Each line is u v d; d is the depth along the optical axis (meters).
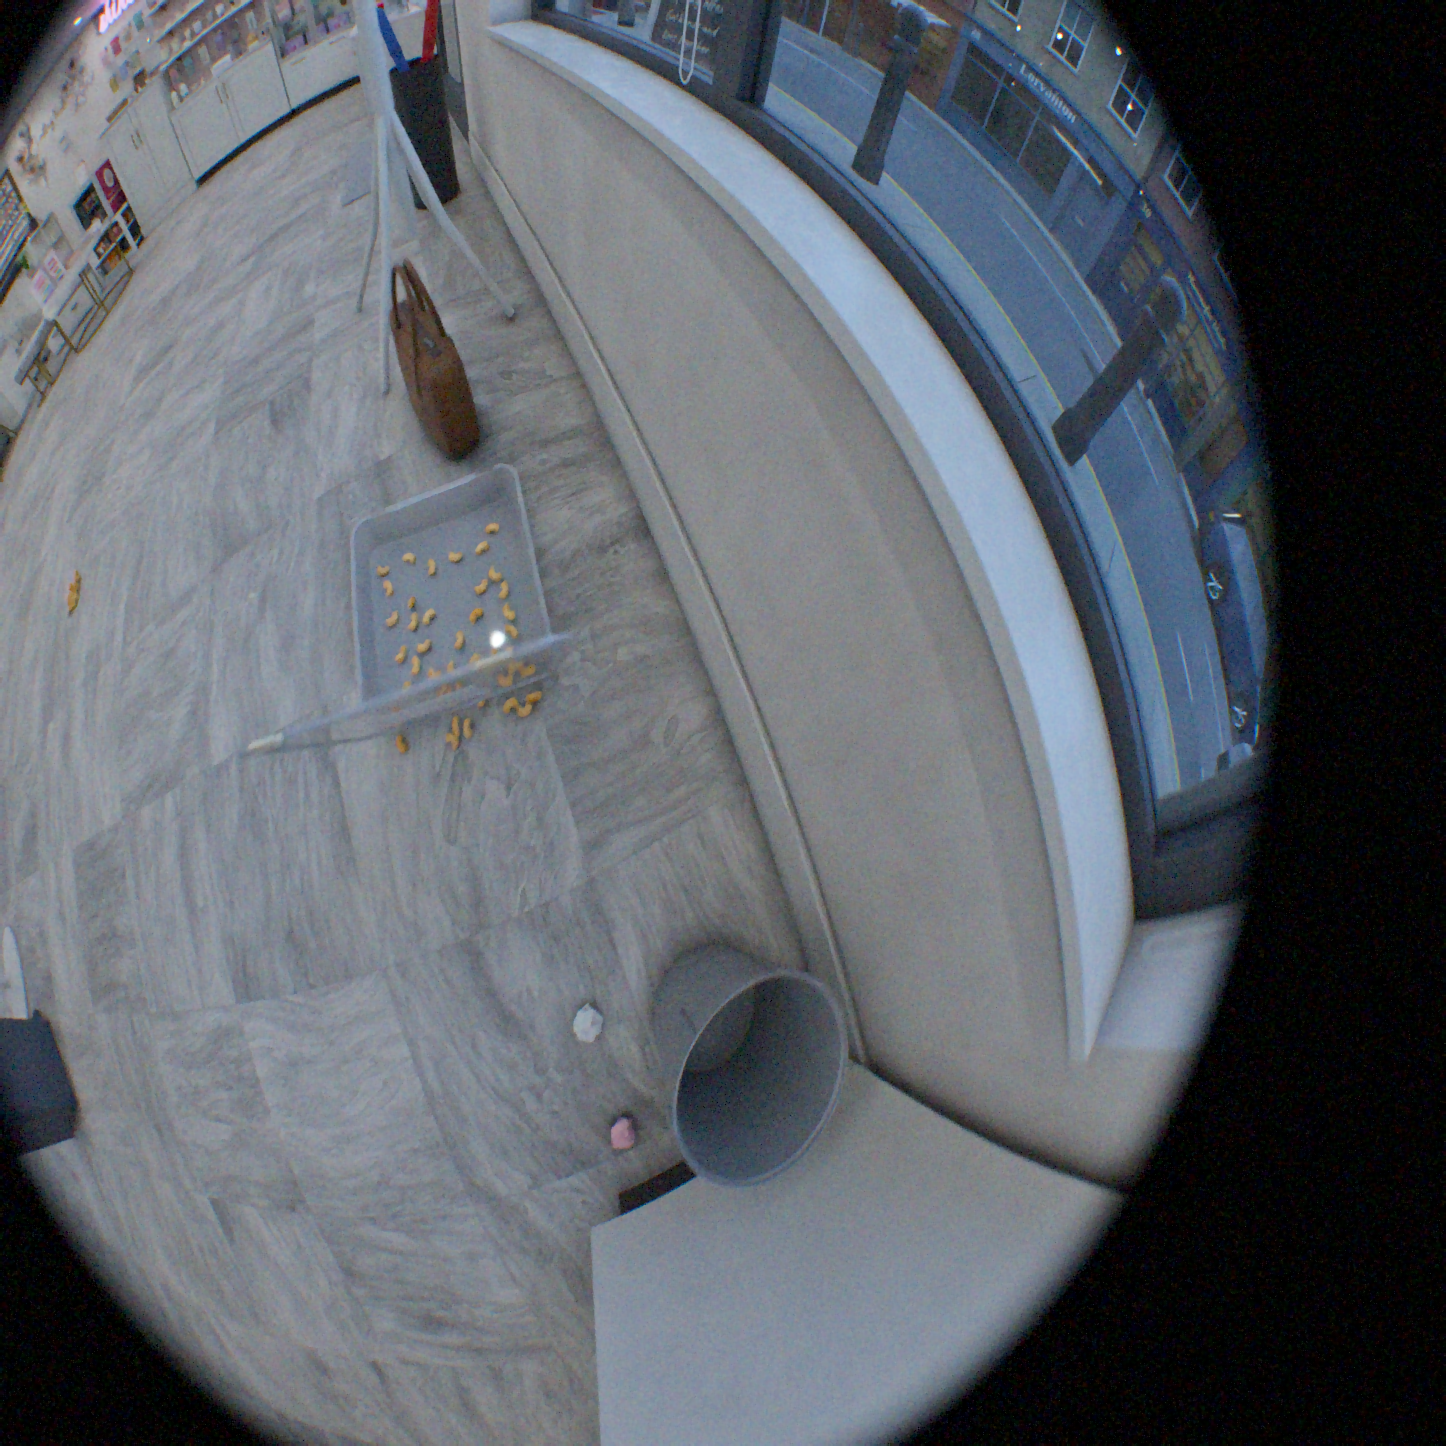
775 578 0.507
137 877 0.571
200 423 0.988
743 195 0.321
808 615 0.459
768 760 0.613
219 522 0.865
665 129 0.373
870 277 0.295
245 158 2.080
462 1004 0.591
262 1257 0.304
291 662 0.760
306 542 0.845
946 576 0.255
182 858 0.610
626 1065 0.565
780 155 0.369
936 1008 0.302
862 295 0.281
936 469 0.226
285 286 1.192
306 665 0.760
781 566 0.488
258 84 1.815
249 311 1.165
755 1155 0.343
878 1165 0.264
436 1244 0.417
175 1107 0.399
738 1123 0.412
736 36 0.321
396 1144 0.490
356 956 0.602
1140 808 0.119
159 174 1.680
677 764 0.724
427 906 0.640
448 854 0.669
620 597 0.816
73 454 1.034
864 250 0.313
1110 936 0.109
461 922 0.635
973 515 0.215
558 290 0.938
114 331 1.378
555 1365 0.305
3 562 0.846
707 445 0.575
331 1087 0.512
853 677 0.402
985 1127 0.187
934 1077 0.293
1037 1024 0.153
